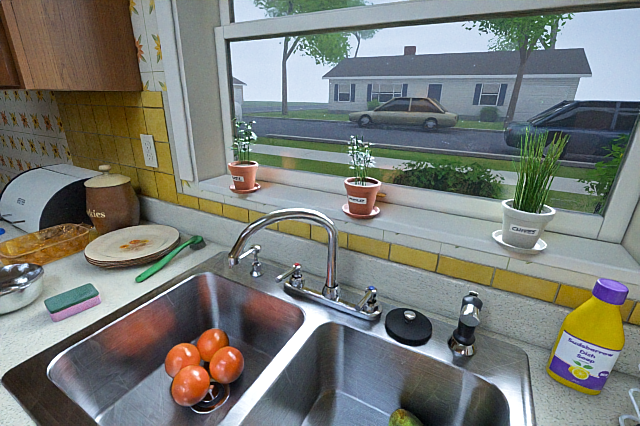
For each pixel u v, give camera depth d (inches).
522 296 24.13
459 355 23.30
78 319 26.48
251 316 32.27
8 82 29.42
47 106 53.86
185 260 36.28
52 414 18.44
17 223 43.36
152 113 39.56
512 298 24.12
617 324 18.42
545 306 23.12
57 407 18.86
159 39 35.44
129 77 37.74
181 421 25.66
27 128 60.85
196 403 26.19
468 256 25.67
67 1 30.98
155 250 35.61
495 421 20.54
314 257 32.92
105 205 39.68
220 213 39.02
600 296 18.55
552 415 18.96
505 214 23.06
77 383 24.03
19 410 18.70
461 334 23.34
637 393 20.40
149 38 36.19
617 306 18.28
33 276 30.18
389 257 29.18
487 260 25.01
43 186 42.85
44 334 24.73
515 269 24.16
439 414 24.00
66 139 54.08
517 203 22.93
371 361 25.98
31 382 20.46
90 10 32.86
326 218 25.79
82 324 25.91
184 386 25.58
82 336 24.50
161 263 34.04
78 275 32.90
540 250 22.09
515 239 22.80
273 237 35.01
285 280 32.52
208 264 35.34
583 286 22.21
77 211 42.82
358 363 26.73
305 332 25.39
